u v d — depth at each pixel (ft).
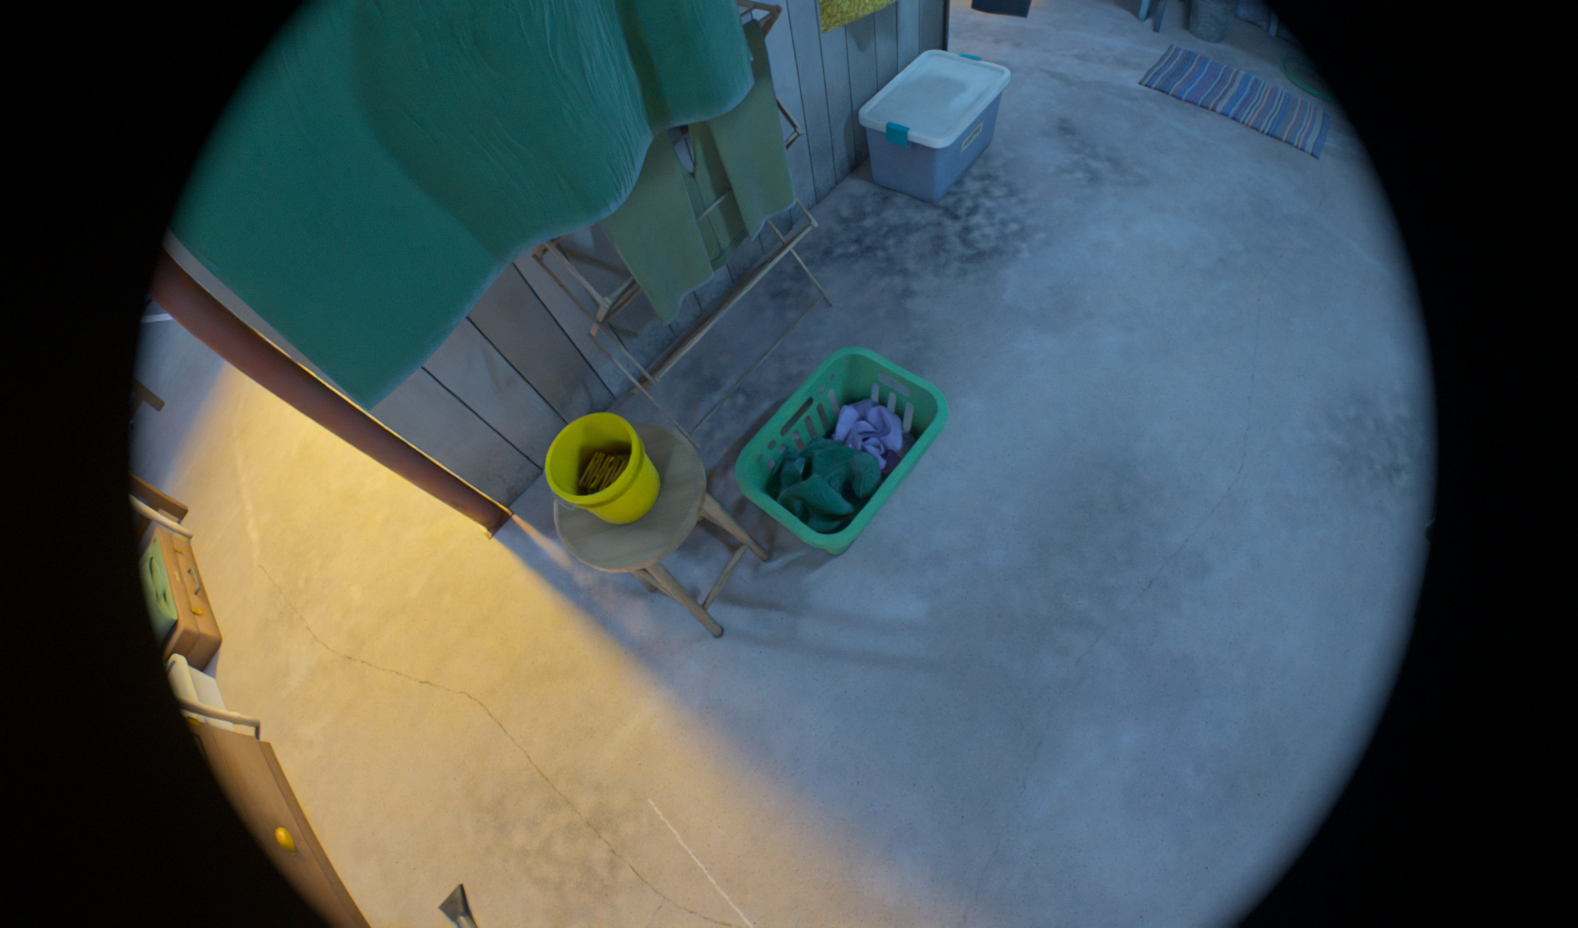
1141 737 4.309
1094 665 4.634
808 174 7.274
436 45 0.837
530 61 0.920
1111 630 4.736
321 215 0.860
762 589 5.435
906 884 4.134
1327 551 4.639
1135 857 3.916
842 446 5.544
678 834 4.563
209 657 6.043
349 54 0.775
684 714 5.021
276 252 0.820
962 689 4.741
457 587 5.989
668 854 4.499
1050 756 4.380
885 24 6.765
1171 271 6.342
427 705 5.421
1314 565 4.614
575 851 4.606
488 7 0.822
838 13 1.603
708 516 5.021
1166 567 4.885
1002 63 8.778
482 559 6.098
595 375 6.297
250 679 5.867
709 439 6.322
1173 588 4.791
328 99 0.792
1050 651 4.753
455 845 4.749
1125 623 4.739
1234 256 6.298
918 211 7.427
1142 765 4.212
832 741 4.724
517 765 5.023
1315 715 4.061
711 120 4.056
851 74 6.826
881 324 6.661
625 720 5.075
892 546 5.418
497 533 6.219
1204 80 7.906
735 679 5.092
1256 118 7.341
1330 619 4.375
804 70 6.197
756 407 6.415
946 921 3.962
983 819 4.257
